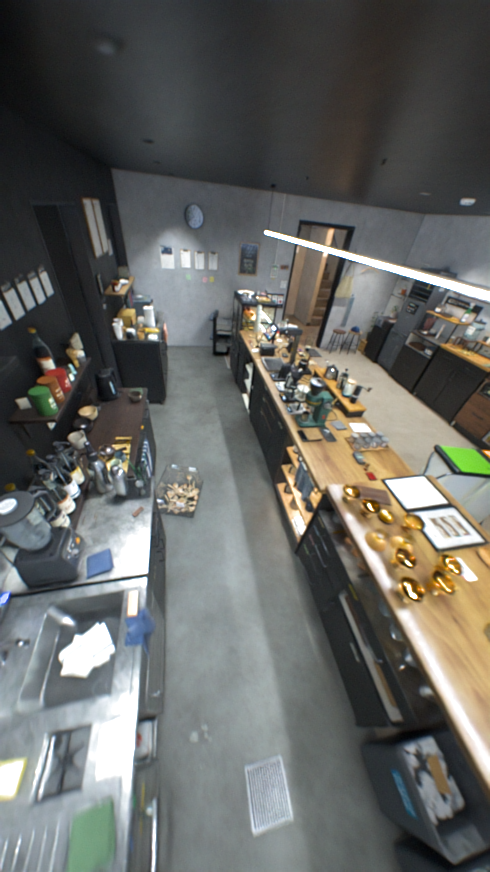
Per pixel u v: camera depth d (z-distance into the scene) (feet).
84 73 2.796
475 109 2.539
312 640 5.677
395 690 3.619
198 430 10.706
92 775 2.432
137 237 12.983
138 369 10.508
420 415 13.249
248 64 2.254
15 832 2.189
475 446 11.669
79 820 2.233
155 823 2.583
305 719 4.765
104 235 9.461
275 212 13.355
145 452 5.680
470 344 12.791
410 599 3.322
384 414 12.999
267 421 8.664
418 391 14.389
